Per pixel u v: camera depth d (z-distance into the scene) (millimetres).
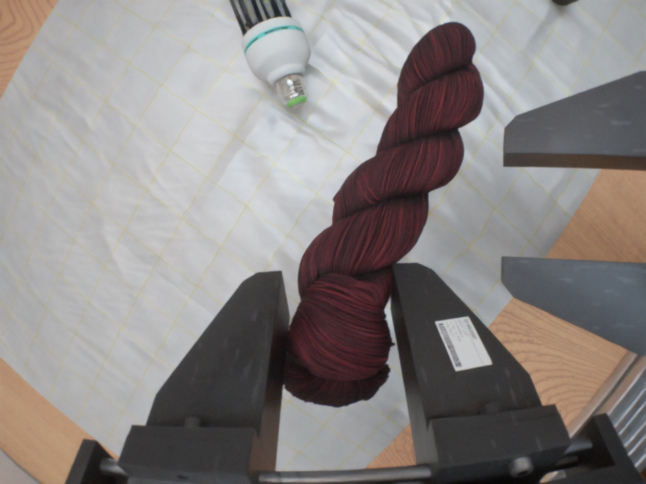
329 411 411
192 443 86
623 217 358
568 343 382
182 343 412
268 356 116
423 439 95
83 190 397
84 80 380
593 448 81
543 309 126
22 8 373
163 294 406
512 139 131
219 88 372
